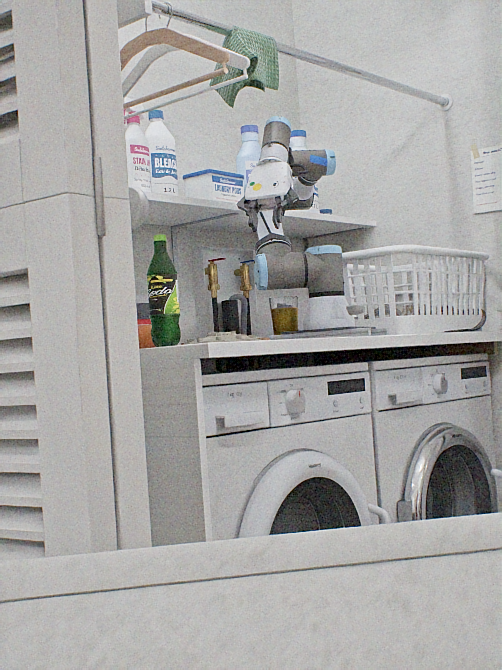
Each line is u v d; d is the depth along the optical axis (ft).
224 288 9.400
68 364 2.249
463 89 9.218
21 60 2.335
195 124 9.275
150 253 8.691
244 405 6.261
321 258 7.514
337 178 10.246
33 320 2.322
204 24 6.701
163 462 6.014
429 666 1.025
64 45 2.269
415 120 9.584
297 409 6.574
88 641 1.016
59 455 2.273
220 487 6.049
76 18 2.309
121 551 1.090
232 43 6.870
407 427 7.782
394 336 7.311
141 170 7.791
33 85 2.310
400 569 1.106
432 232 9.480
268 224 7.726
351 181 10.124
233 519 6.119
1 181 2.388
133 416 2.348
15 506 2.469
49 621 1.028
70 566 1.072
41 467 2.312
